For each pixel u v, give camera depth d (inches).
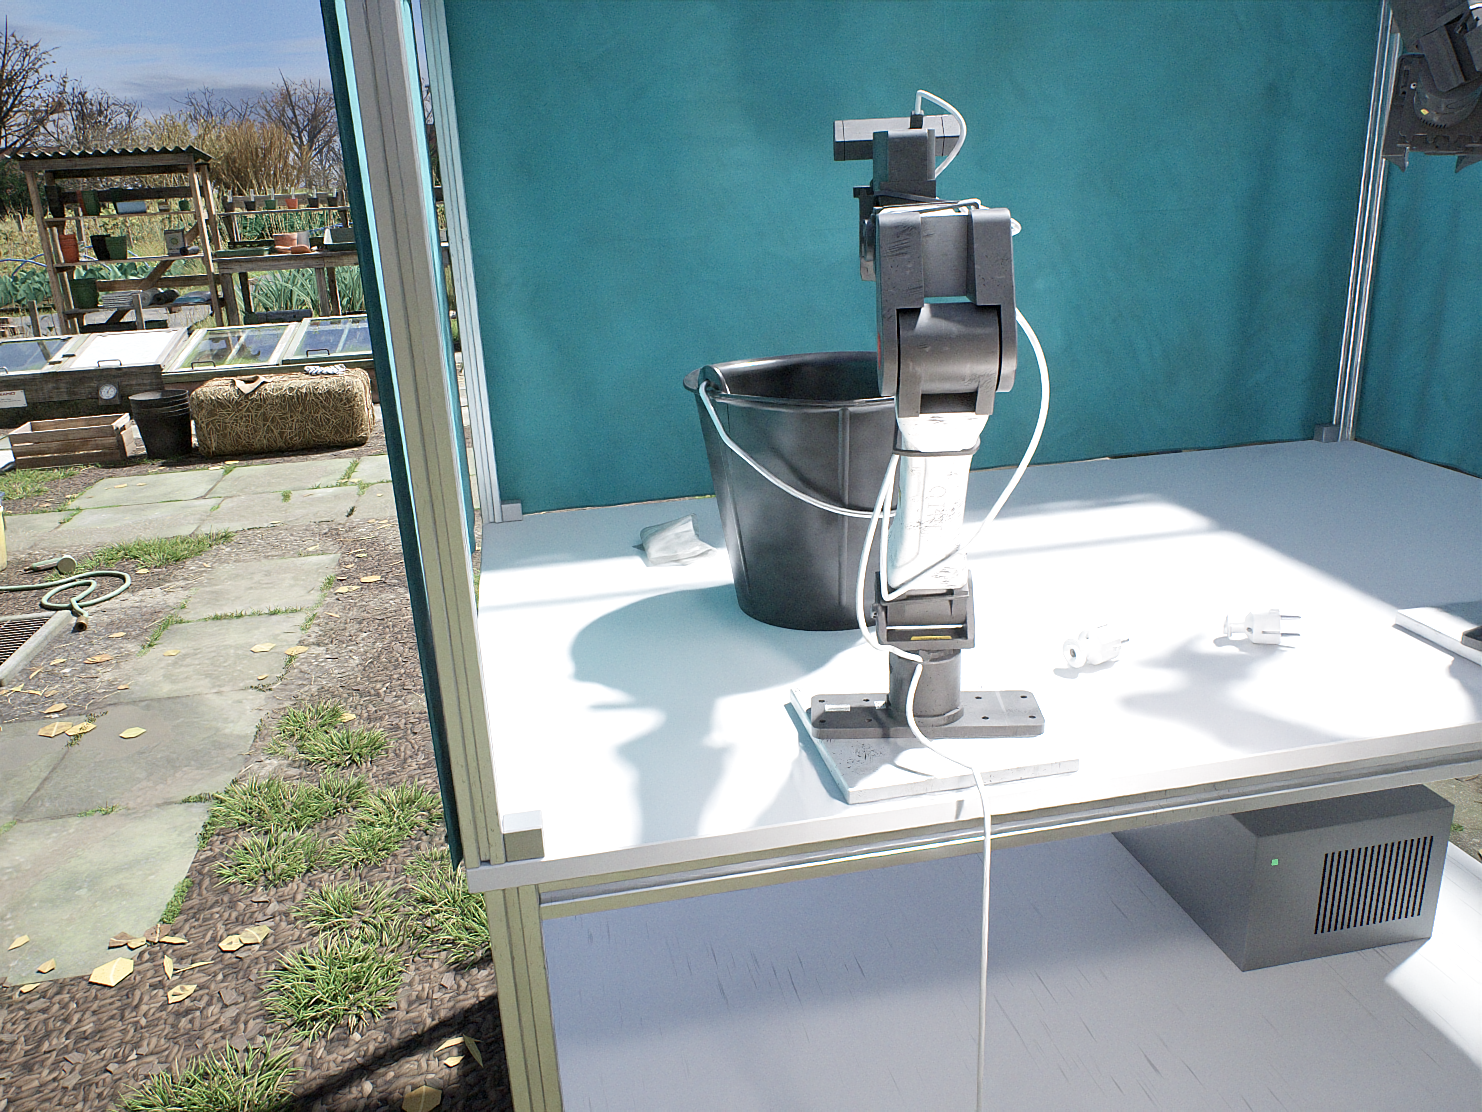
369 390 250.47
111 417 245.90
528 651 49.12
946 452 33.07
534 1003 35.96
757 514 48.31
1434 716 39.87
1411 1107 52.39
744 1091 55.23
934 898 69.05
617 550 61.84
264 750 111.37
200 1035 73.82
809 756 39.23
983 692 41.07
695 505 69.52
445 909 85.33
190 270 649.97
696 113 64.54
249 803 101.78
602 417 68.51
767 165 65.84
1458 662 43.89
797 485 46.77
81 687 127.80
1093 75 67.90
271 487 210.85
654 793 37.35
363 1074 69.94
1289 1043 56.52
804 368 55.63
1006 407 73.68
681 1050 58.01
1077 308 72.14
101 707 122.29
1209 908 64.04
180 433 238.26
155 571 166.08
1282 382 76.81
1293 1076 54.49
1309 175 72.62
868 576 48.78
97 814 100.87
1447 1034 56.56
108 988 78.63
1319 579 52.95
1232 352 75.22
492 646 49.83
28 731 117.49
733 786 37.55
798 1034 58.71
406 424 29.45
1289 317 75.44
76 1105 68.51
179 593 156.60
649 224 66.00
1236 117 70.55
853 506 47.07
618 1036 59.16
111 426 234.85
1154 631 48.09
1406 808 60.76
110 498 208.53
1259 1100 53.21
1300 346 76.02
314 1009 75.44
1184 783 37.75
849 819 35.67
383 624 142.14
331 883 89.45
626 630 50.88
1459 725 39.29
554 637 50.49
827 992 61.61
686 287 67.43
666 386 68.99
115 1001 77.32
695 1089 55.49
